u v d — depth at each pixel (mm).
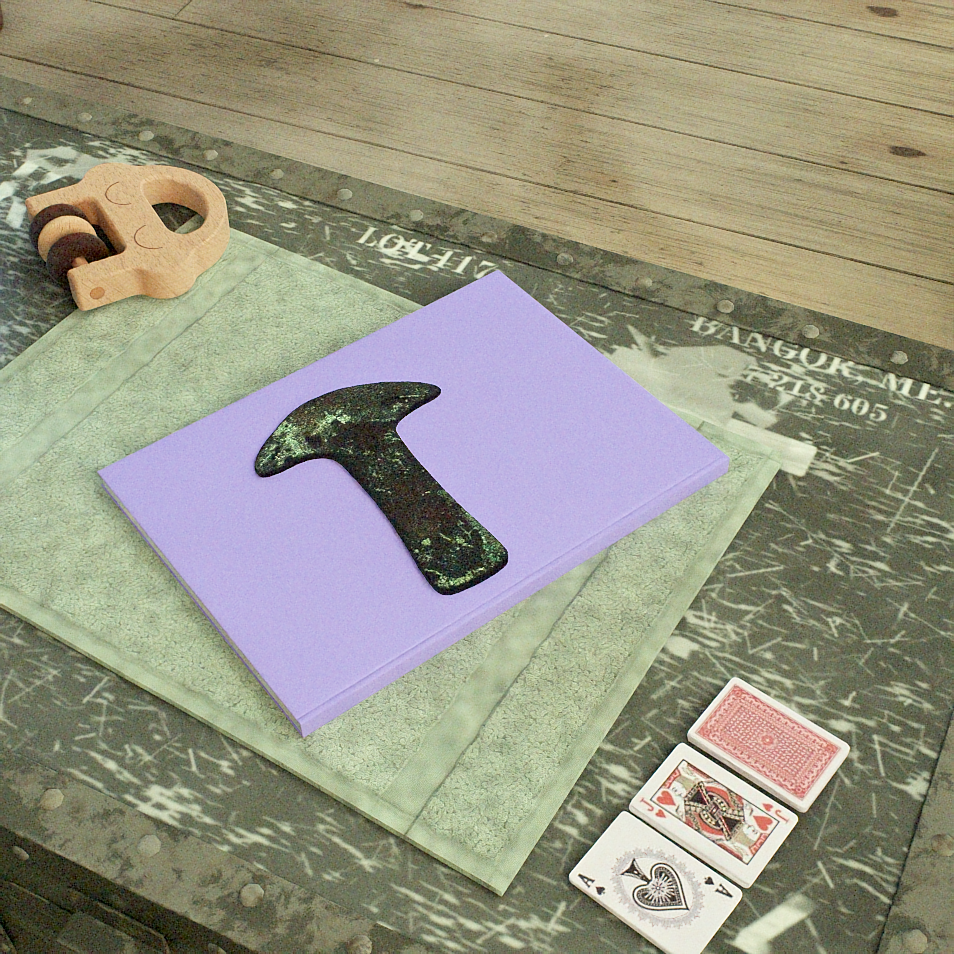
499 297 723
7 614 609
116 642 593
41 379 701
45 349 716
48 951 637
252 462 648
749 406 687
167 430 676
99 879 529
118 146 841
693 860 524
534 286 750
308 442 651
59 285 756
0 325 735
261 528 621
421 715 567
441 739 559
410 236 780
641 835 531
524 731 561
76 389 696
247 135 1403
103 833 537
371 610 590
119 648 591
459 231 780
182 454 652
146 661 586
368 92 1451
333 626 585
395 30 1531
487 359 692
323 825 539
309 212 796
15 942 653
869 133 1390
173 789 551
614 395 674
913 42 1500
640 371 705
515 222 1303
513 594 597
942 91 1437
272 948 505
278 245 776
